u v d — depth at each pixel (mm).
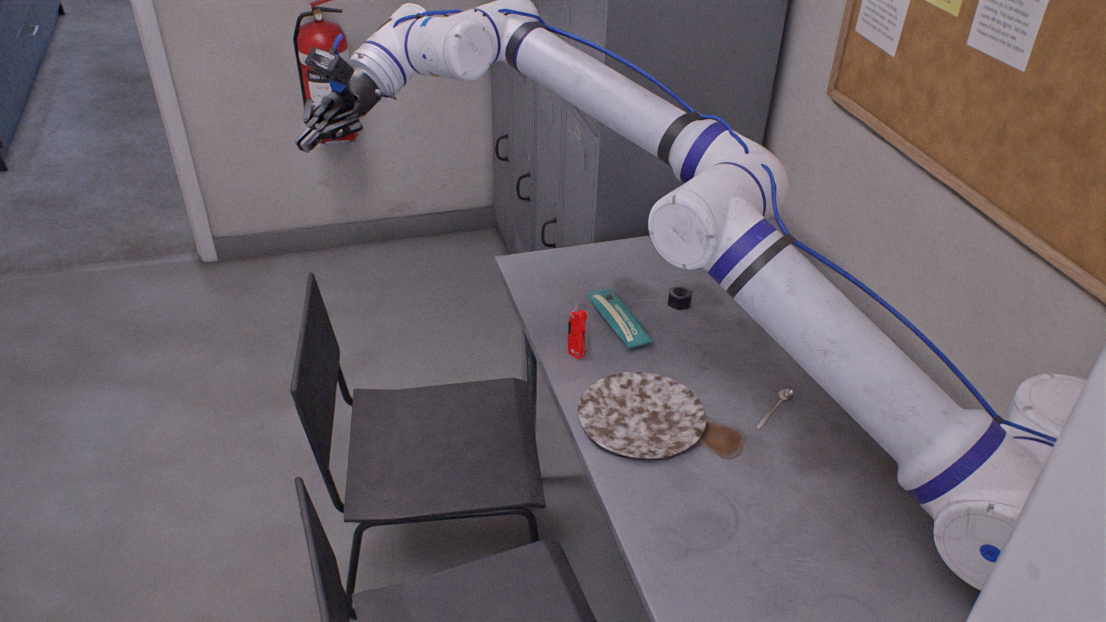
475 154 3502
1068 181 1445
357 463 2004
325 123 1570
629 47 2091
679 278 2112
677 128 1484
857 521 1534
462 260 3501
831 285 1320
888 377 1269
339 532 2423
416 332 3129
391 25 1628
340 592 1529
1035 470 1234
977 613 744
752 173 1385
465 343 3085
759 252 1312
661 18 2072
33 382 2880
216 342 3061
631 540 1489
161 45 2950
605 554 2381
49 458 2620
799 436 1695
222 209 3352
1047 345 1558
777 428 1711
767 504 1559
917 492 1276
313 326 1885
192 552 2363
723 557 1466
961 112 1650
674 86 2184
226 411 2791
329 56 1524
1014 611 701
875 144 1931
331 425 1896
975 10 1581
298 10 3014
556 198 2687
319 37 2926
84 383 2881
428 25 1575
